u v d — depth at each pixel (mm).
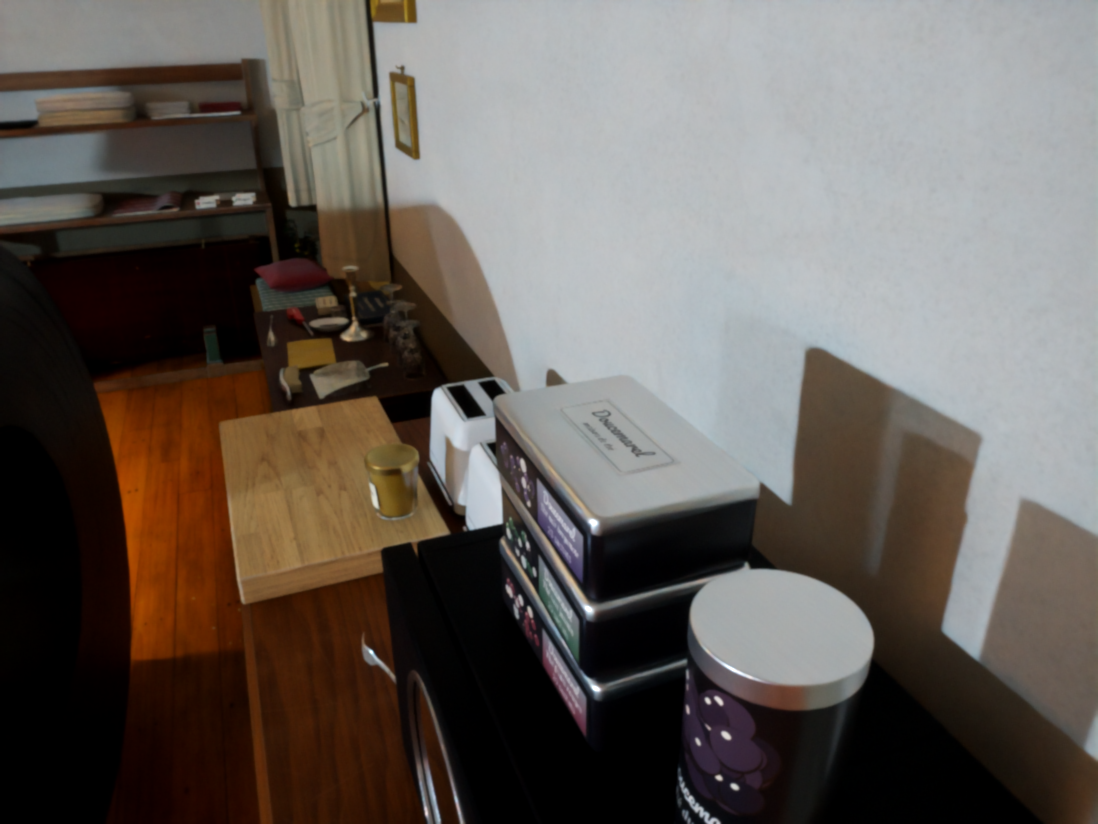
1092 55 500
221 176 4395
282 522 1267
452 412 1319
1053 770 612
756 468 929
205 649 2495
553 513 564
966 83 589
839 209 735
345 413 1608
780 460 883
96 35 3954
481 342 1938
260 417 1596
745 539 549
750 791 445
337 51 2544
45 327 1916
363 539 1224
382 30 2414
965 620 672
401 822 846
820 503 830
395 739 944
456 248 2015
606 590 523
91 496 2104
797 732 422
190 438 3740
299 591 1184
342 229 2807
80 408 2091
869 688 628
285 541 1221
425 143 2140
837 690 413
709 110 901
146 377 4242
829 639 437
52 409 1909
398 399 2194
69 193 4179
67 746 1786
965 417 640
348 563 1194
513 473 636
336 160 2710
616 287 1198
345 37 2531
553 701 621
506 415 629
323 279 3909
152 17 4004
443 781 674
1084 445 548
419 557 806
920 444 689
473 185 1793
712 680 433
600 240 1223
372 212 2761
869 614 785
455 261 2044
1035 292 565
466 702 624
